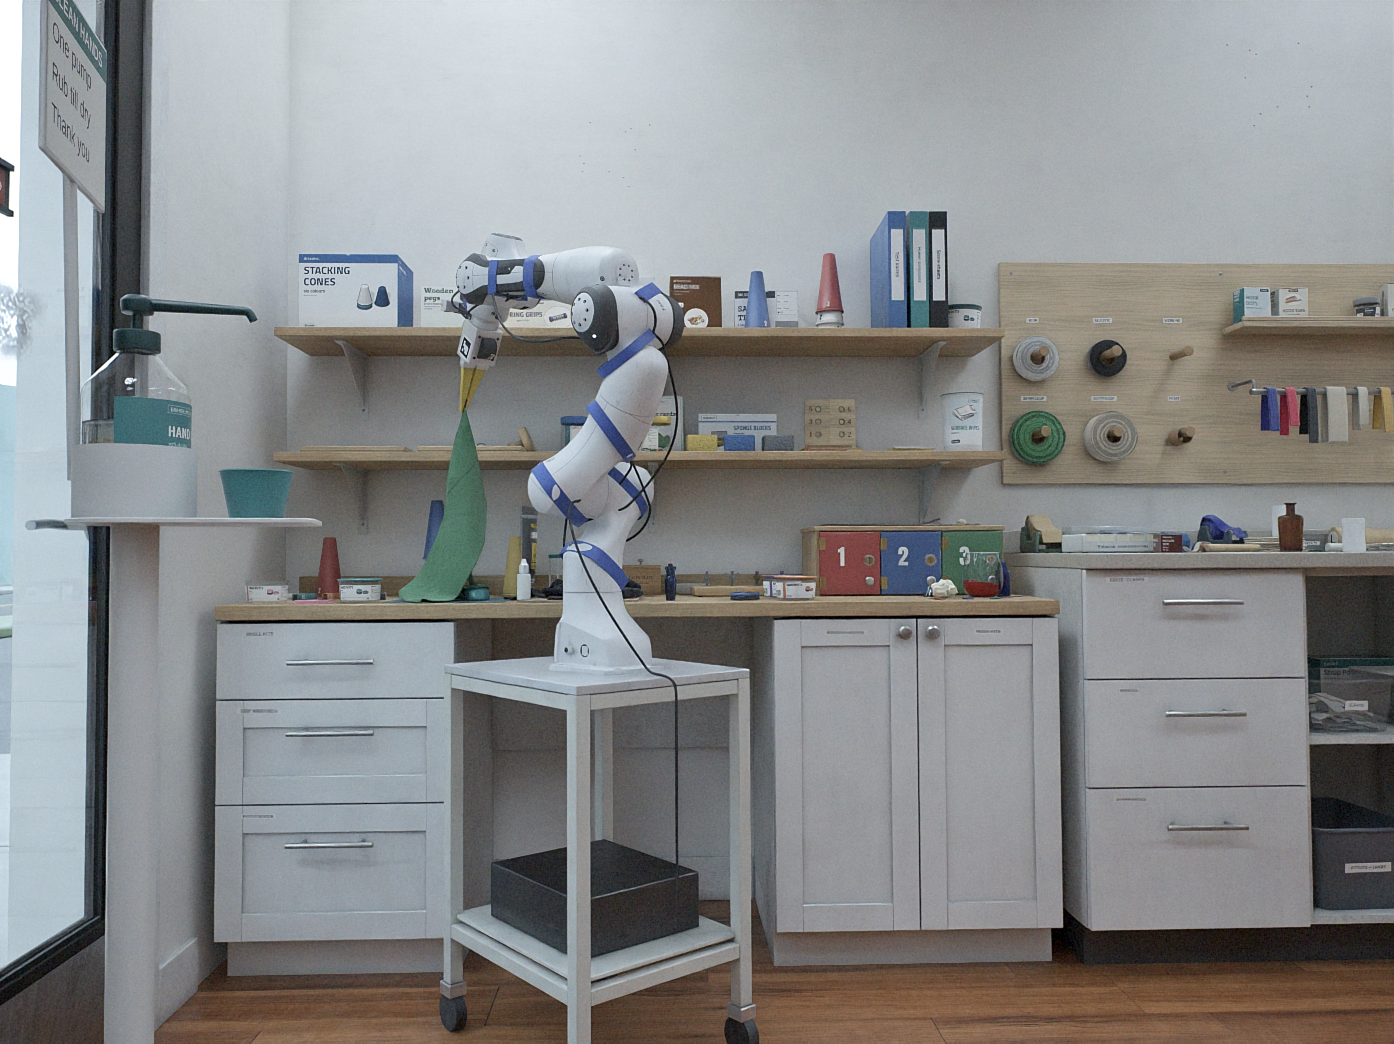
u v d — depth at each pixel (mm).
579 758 1728
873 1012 2122
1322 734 2366
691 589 2652
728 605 2307
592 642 1929
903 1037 2011
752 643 2825
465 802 2414
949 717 2330
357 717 2282
